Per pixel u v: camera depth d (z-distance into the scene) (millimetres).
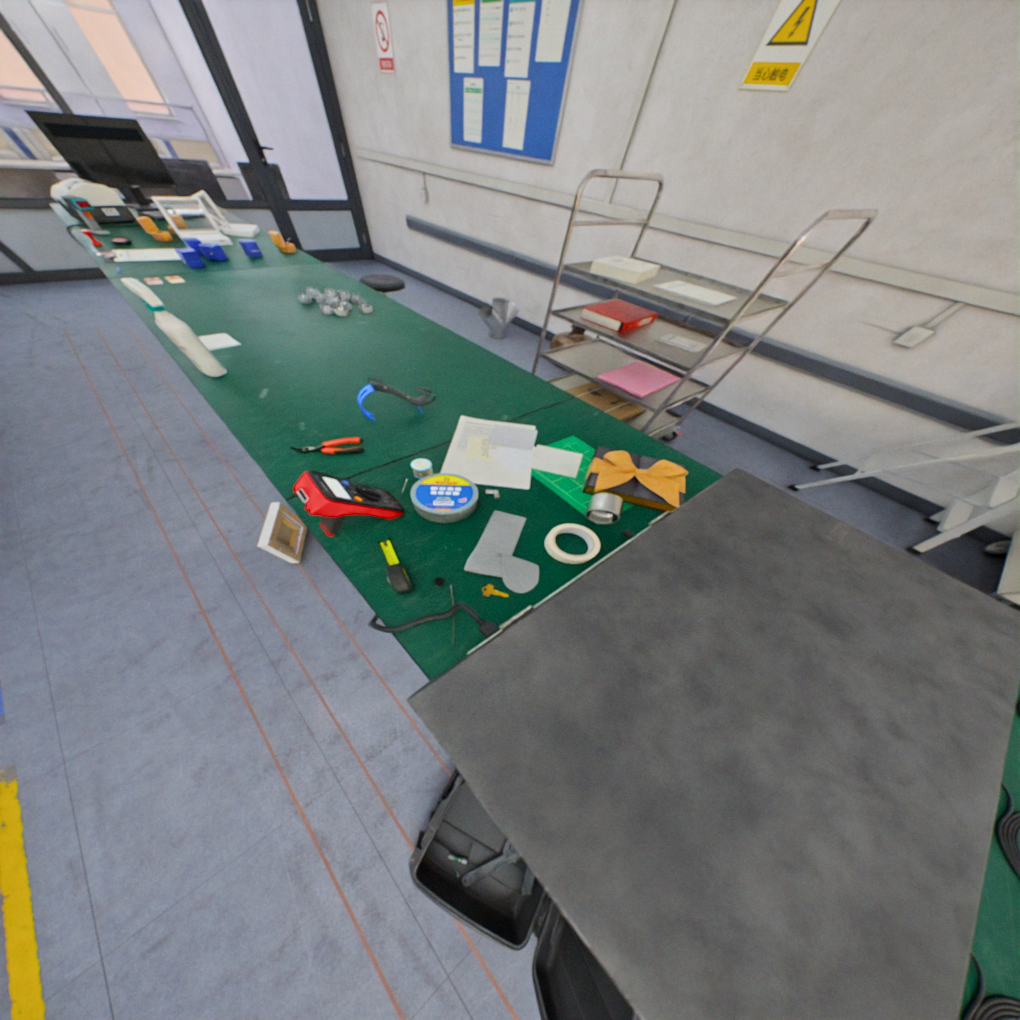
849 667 285
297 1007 673
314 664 1088
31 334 2273
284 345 1009
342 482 524
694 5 1334
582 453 785
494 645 271
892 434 1736
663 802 215
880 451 1815
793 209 1489
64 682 997
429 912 769
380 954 724
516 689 252
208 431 1784
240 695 1014
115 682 1008
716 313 1180
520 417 866
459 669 257
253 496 1522
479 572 545
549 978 651
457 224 2878
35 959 683
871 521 1775
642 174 1241
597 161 1887
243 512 1459
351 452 711
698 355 1415
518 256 2634
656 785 221
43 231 2650
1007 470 1532
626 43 1526
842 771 235
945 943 186
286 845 818
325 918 750
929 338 1448
